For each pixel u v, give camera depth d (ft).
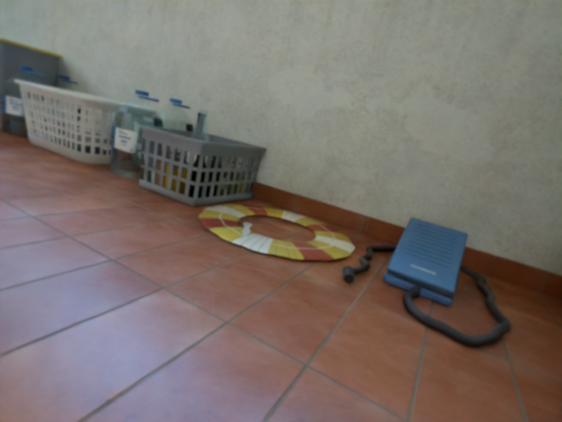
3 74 5.597
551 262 3.258
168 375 1.315
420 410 1.421
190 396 1.241
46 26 6.559
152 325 1.586
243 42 4.554
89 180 3.810
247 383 1.361
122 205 3.202
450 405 1.490
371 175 3.964
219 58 4.768
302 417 1.257
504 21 3.202
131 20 5.479
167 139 3.666
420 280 2.571
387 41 3.704
